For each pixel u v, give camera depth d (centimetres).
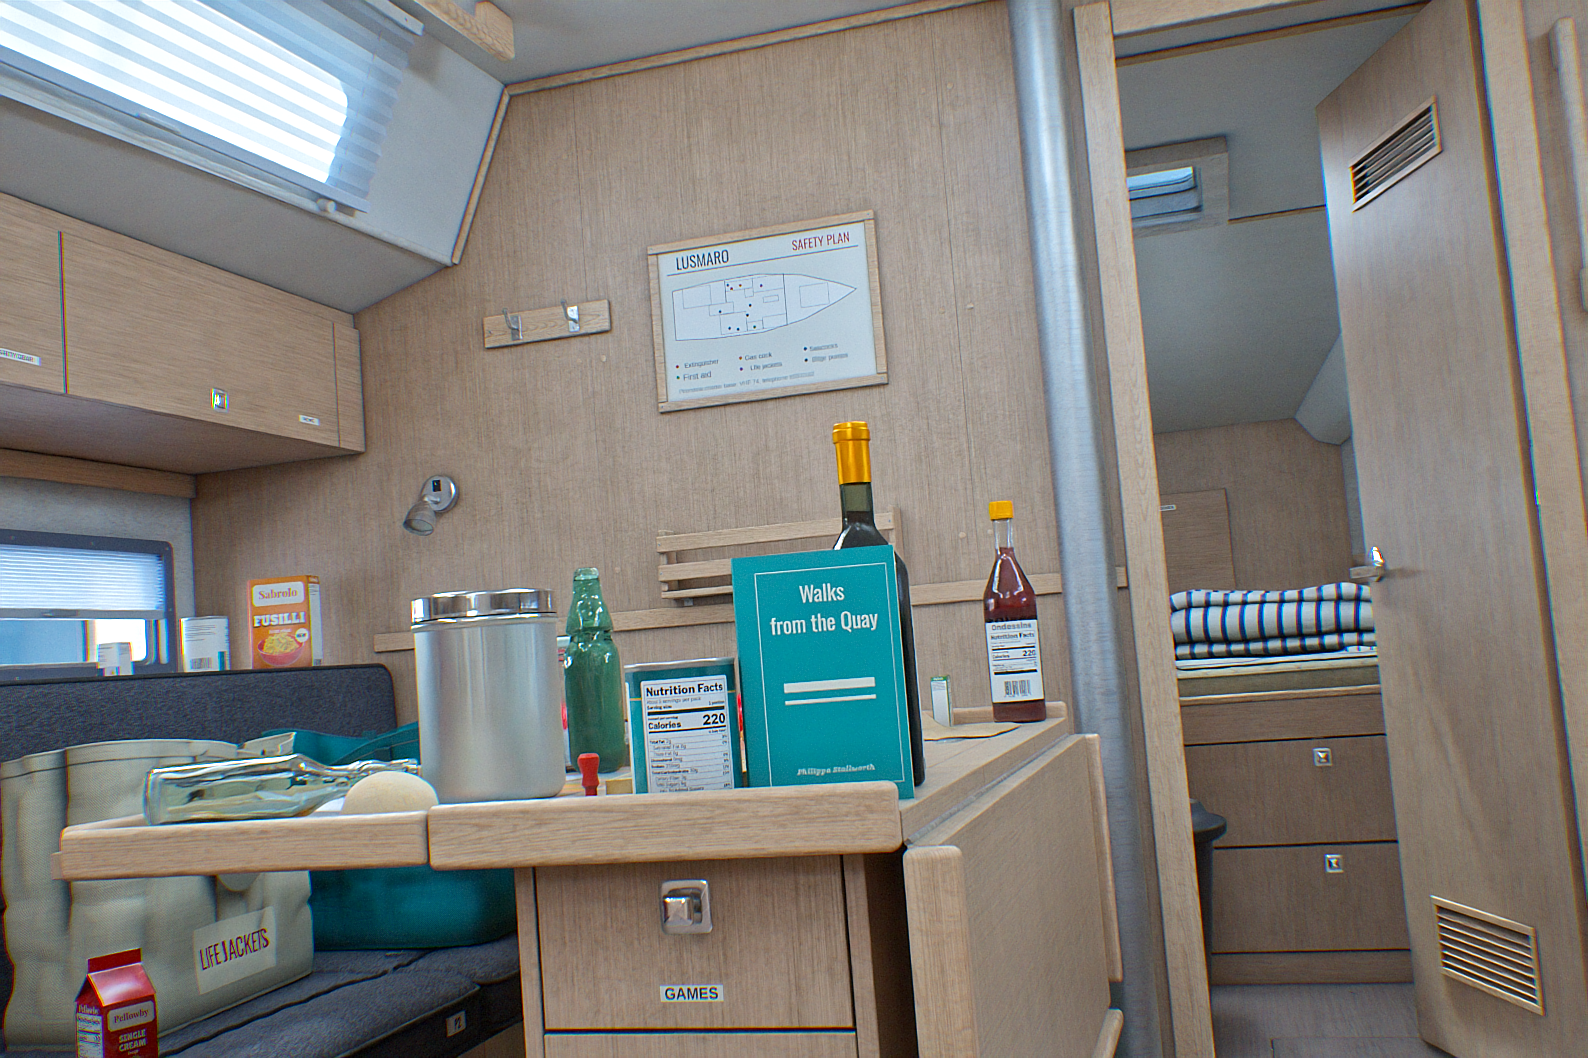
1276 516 537.6
